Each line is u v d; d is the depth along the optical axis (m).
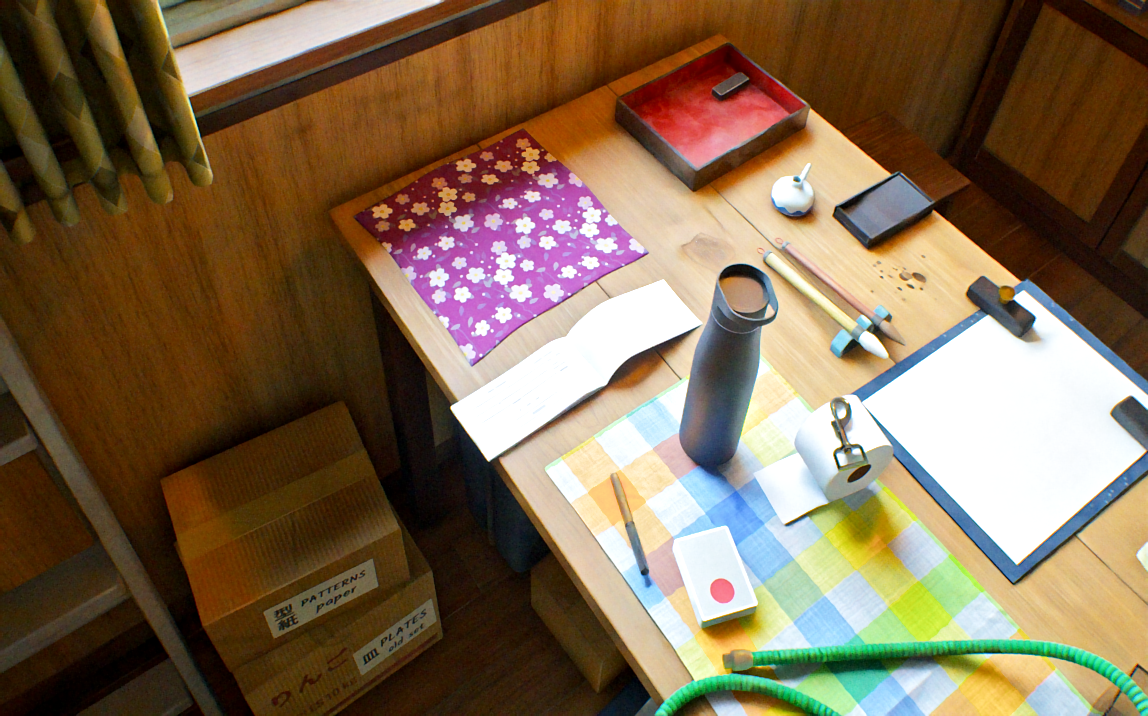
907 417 1.126
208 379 1.380
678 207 1.334
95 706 1.350
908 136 1.936
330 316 1.458
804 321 1.216
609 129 1.431
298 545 1.362
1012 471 1.086
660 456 1.081
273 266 1.326
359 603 1.466
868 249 1.300
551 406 1.108
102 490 1.384
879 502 1.057
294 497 1.408
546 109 1.475
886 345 1.198
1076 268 2.331
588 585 0.984
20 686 1.536
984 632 0.969
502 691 1.643
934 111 2.343
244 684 1.390
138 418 1.343
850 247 1.301
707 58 1.498
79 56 0.970
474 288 1.225
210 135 1.139
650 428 1.103
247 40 1.136
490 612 1.730
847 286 1.256
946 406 1.138
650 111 1.452
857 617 0.973
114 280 1.180
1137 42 1.983
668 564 1.000
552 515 1.031
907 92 2.192
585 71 1.477
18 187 1.030
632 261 1.266
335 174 1.294
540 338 1.180
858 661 0.944
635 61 1.536
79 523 1.396
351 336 1.516
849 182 1.382
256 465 1.438
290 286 1.369
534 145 1.400
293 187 1.264
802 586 0.991
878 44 1.979
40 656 1.522
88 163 0.987
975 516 1.048
